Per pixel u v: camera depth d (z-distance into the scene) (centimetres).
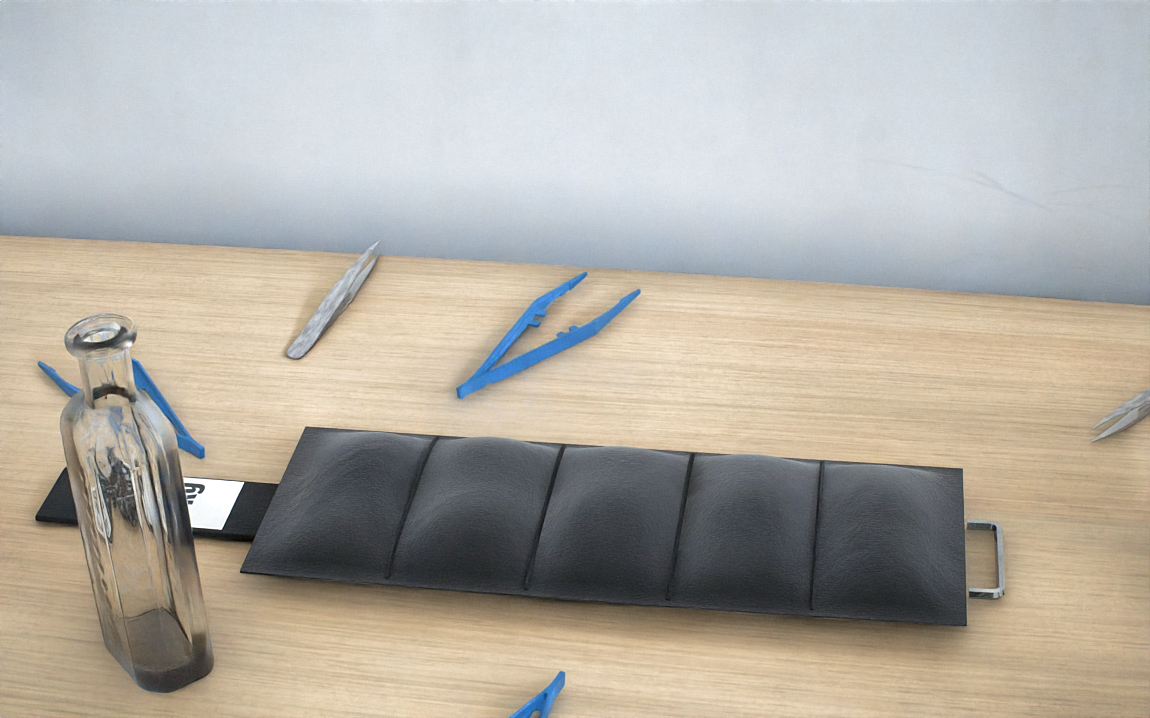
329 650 78.0
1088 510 84.6
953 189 100.0
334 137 104.4
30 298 103.0
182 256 106.4
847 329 98.2
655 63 99.1
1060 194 99.0
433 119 102.9
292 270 104.7
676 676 76.2
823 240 102.8
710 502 81.7
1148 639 76.9
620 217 104.1
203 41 102.6
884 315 99.3
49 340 99.2
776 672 76.2
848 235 102.4
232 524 84.4
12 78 105.7
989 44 95.4
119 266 105.7
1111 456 88.1
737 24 97.2
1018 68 95.8
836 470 84.7
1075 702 73.9
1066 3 93.5
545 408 92.7
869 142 99.4
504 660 77.3
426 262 105.0
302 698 75.5
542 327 99.0
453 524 80.5
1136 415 90.6
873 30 96.1
